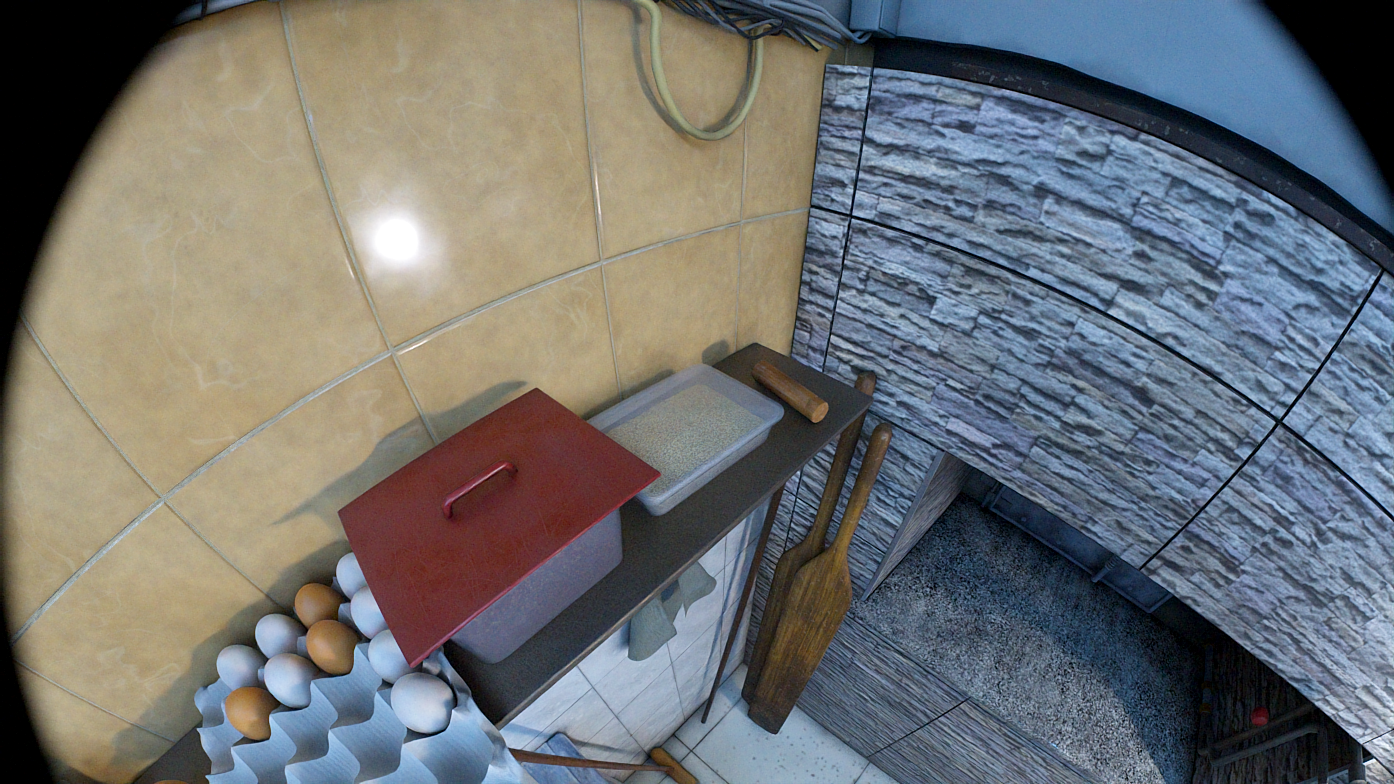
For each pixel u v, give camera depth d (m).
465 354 0.333
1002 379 0.530
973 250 0.459
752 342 0.659
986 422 0.582
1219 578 0.407
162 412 0.156
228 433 0.202
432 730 0.247
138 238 0.103
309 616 0.272
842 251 0.584
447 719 0.256
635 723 1.224
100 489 0.130
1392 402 0.163
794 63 0.388
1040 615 0.996
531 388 0.407
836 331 0.675
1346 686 0.268
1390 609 0.203
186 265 0.135
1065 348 0.446
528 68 0.227
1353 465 0.220
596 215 0.353
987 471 0.623
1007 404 0.544
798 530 1.056
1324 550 0.274
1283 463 0.292
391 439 0.316
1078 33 0.270
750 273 0.564
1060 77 0.334
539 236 0.324
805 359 0.753
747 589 1.119
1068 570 1.090
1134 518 0.478
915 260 0.520
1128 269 0.343
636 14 0.246
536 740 0.796
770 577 1.282
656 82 0.285
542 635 0.338
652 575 0.382
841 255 0.589
